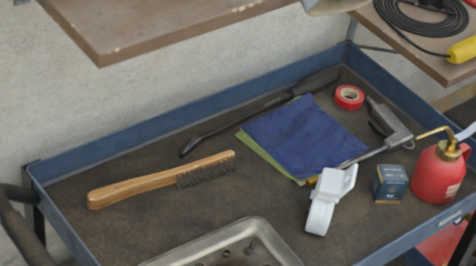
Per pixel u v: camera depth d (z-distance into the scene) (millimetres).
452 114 1914
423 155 1349
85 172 1314
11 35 1128
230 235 1238
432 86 2126
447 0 1620
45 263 1044
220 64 1478
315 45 1640
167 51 1361
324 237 1280
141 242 1223
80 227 1228
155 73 1377
